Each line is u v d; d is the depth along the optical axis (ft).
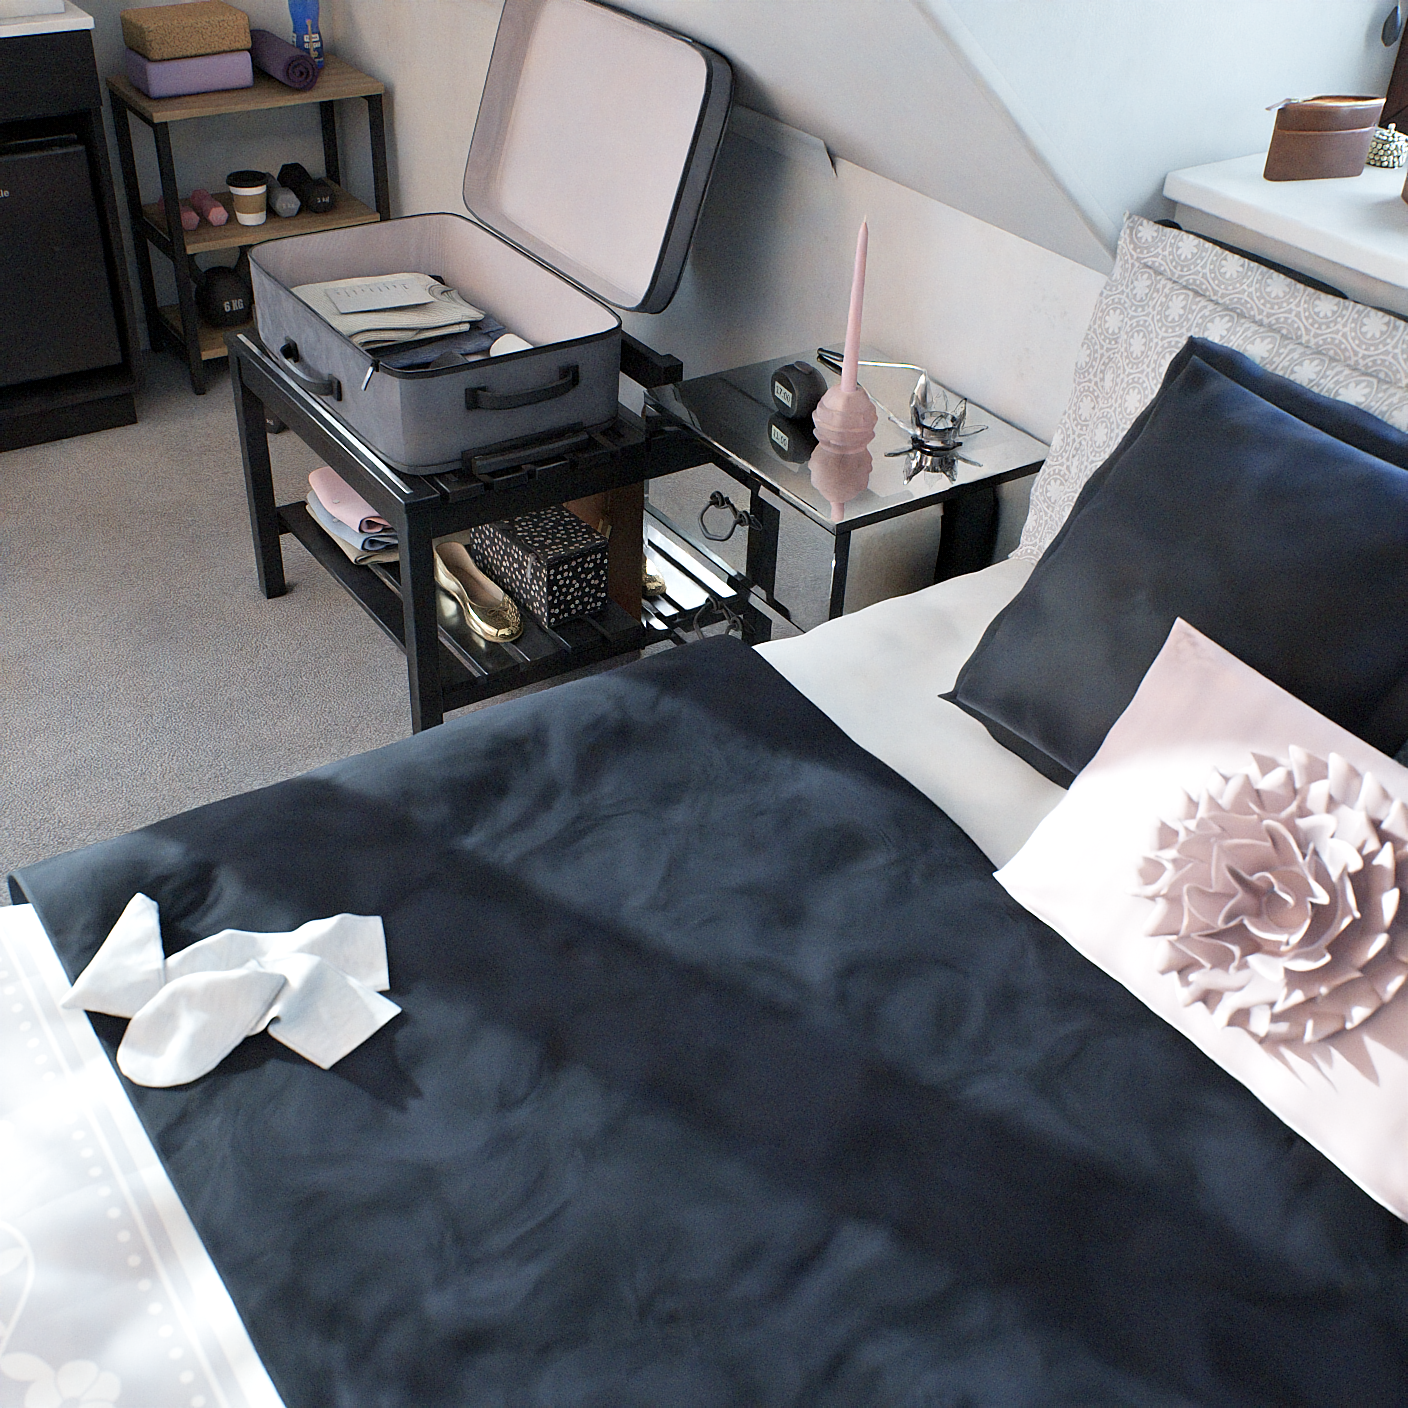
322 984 4.490
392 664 9.351
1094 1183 4.039
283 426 11.656
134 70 11.264
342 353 7.751
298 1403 3.486
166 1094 4.164
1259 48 6.194
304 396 8.365
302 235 8.738
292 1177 3.962
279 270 8.754
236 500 10.850
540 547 8.571
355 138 12.667
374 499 7.891
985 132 6.100
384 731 8.826
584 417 8.012
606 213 8.406
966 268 7.458
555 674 8.603
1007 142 6.036
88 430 11.543
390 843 4.976
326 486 9.344
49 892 4.702
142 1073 4.210
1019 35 5.500
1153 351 5.801
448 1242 3.841
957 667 6.070
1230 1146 4.147
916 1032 4.443
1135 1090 4.297
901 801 5.233
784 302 8.687
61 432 11.441
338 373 7.874
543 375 7.739
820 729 5.551
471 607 8.682
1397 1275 3.862
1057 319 7.083
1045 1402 3.558
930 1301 3.757
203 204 11.934
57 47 10.032
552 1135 4.105
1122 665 5.087
